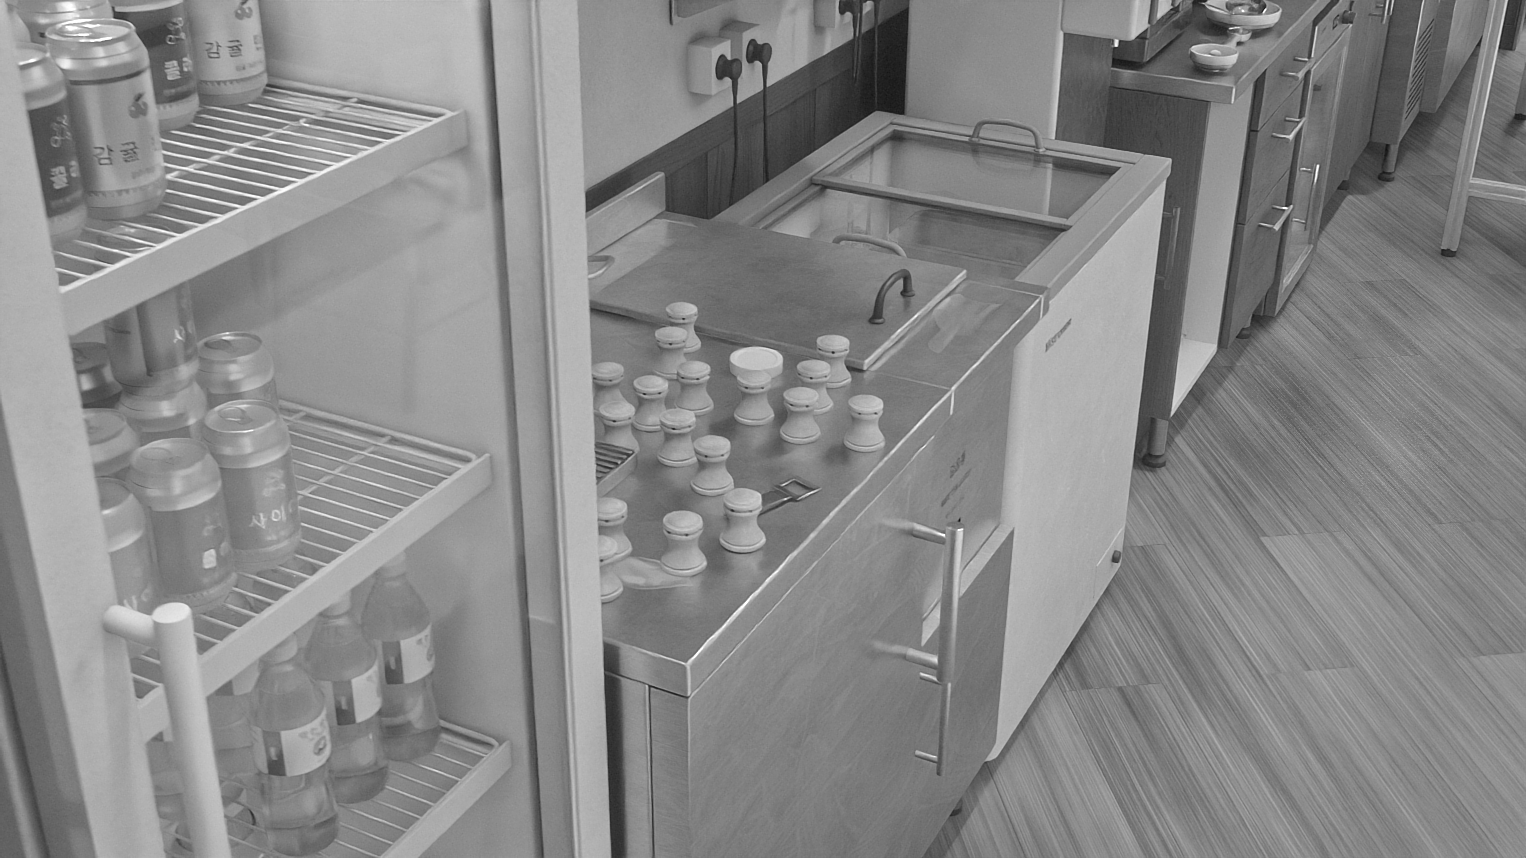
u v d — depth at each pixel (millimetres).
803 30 3071
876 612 2084
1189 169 3470
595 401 2082
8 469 988
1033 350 2534
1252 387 4150
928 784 2507
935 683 2346
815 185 2941
